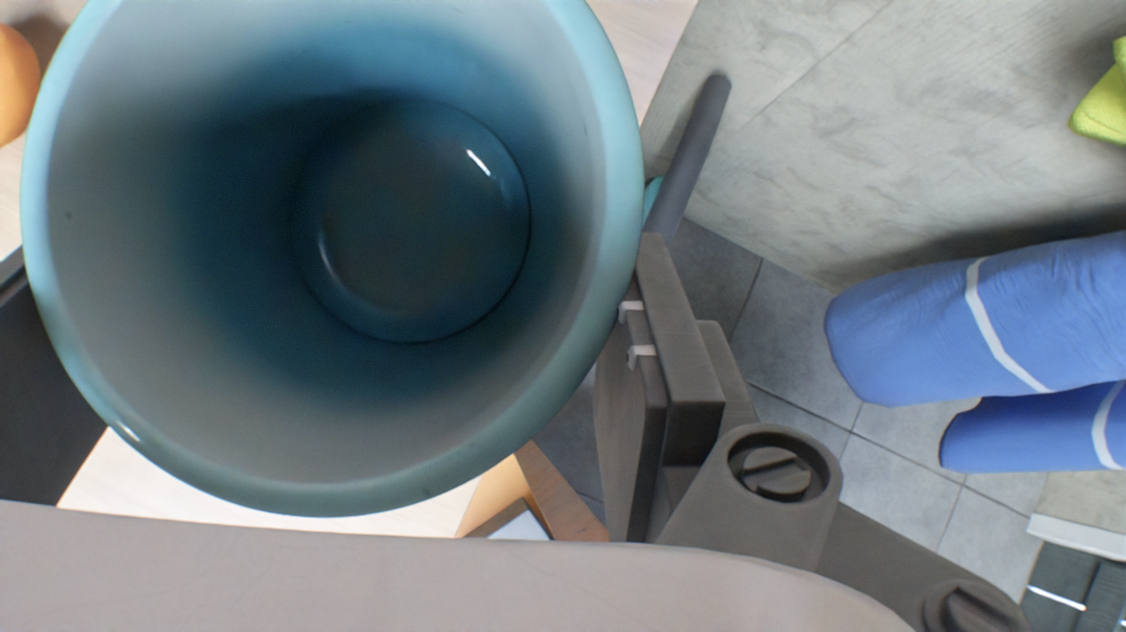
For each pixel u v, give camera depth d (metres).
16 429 0.077
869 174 0.796
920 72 0.570
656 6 0.363
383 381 0.131
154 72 0.091
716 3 0.620
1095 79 0.456
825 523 0.055
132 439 0.080
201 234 0.119
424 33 0.117
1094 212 0.617
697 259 1.272
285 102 0.132
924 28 0.514
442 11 0.105
